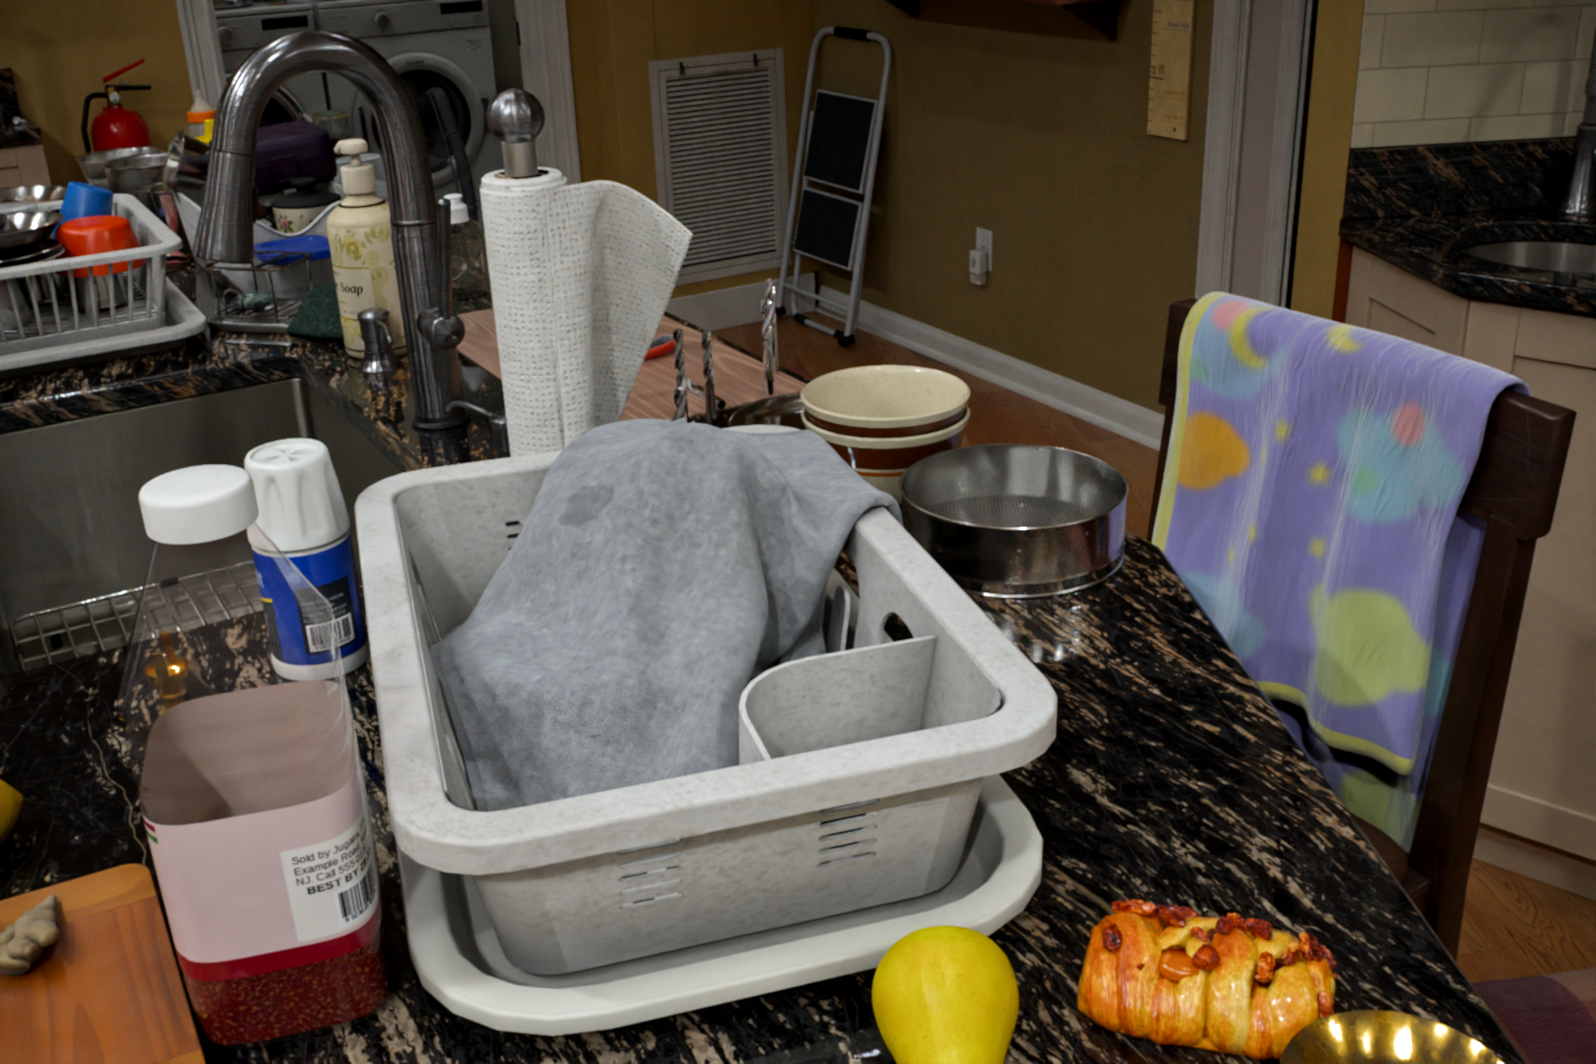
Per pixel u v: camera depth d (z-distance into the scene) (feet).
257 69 4.389
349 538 3.490
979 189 14.373
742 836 2.452
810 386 4.421
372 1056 2.391
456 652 3.065
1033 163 13.618
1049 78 13.168
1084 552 3.768
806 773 2.342
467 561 3.586
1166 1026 2.330
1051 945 2.580
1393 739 4.449
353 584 3.513
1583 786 6.946
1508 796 7.172
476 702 2.965
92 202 6.408
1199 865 2.766
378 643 2.785
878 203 15.878
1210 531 4.958
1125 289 12.985
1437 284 6.618
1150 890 2.705
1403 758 4.439
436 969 2.426
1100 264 13.180
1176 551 5.045
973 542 3.746
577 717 2.896
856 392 4.548
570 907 2.423
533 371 3.901
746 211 16.485
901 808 2.525
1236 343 4.701
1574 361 6.343
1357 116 7.214
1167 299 12.581
